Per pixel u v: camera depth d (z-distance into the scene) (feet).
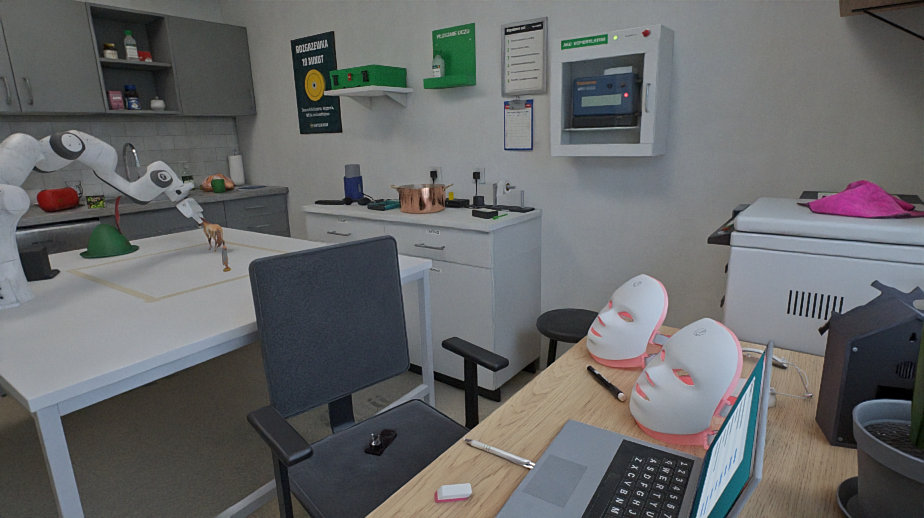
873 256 3.491
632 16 6.724
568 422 2.900
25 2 8.760
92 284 5.992
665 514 2.181
